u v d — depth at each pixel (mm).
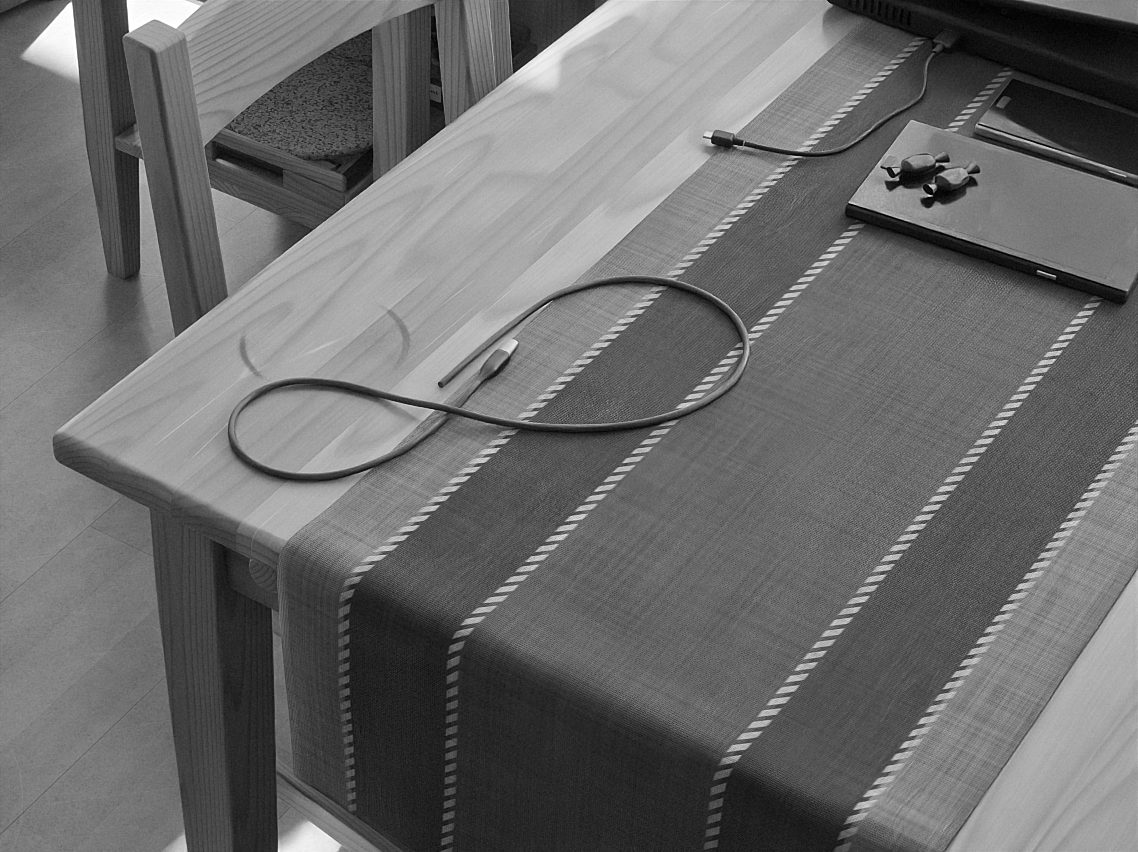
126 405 1424
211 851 1632
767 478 1397
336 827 1886
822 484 1395
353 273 1531
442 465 1392
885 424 1438
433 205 1591
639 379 1461
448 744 1336
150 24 1558
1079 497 1395
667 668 1278
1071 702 1273
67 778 2186
